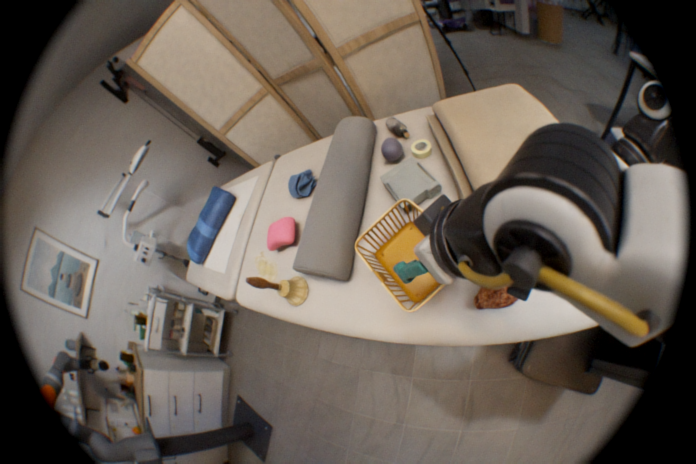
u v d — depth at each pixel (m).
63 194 0.477
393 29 0.486
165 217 1.382
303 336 1.151
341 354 0.983
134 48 0.633
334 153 0.525
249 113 0.915
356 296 0.399
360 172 0.484
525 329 0.208
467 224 0.097
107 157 0.838
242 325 1.464
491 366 0.588
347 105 0.744
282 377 1.068
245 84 0.782
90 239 0.709
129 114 0.962
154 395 0.614
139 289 1.056
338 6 0.394
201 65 0.606
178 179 1.516
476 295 0.266
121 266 0.943
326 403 0.860
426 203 0.409
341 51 0.528
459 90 1.393
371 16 0.441
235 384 1.210
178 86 0.624
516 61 1.160
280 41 0.528
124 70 0.679
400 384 0.757
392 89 0.704
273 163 0.898
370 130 0.549
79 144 0.562
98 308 0.665
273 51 0.593
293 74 0.691
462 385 0.612
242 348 1.351
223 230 0.849
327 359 1.004
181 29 0.416
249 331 1.395
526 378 0.458
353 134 0.527
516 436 0.309
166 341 1.145
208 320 1.424
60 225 0.454
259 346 1.279
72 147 0.503
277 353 1.178
